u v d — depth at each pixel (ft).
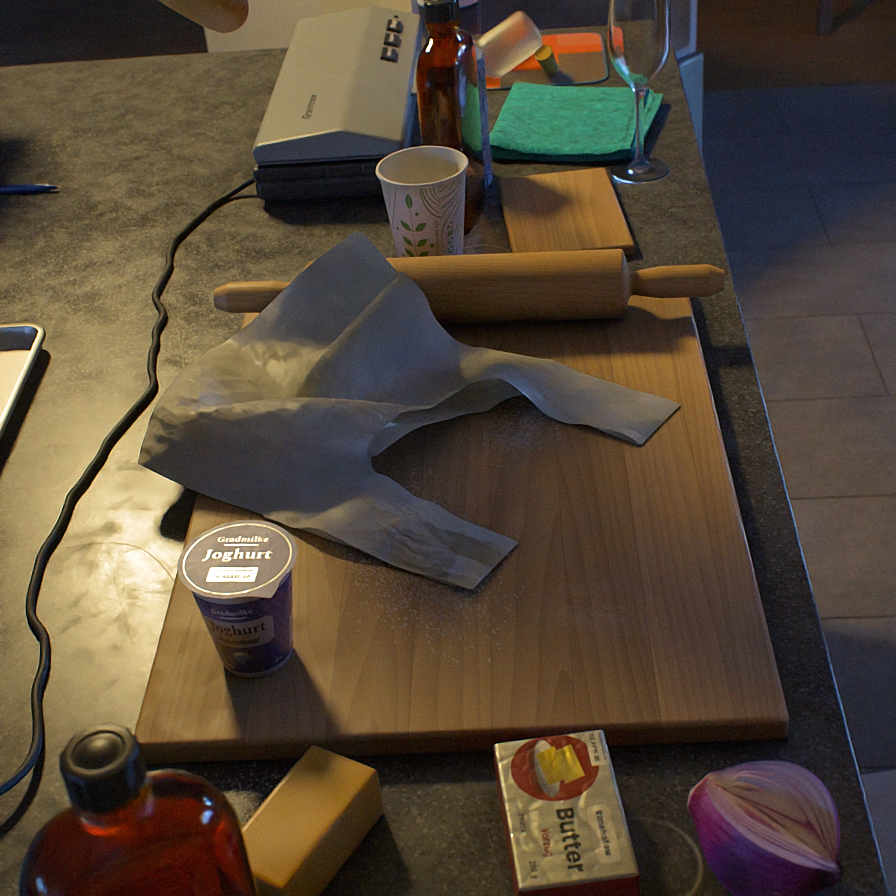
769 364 9.199
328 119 4.691
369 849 2.575
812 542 7.748
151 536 3.374
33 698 2.935
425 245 4.096
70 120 5.552
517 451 3.424
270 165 4.706
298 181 4.709
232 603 2.712
